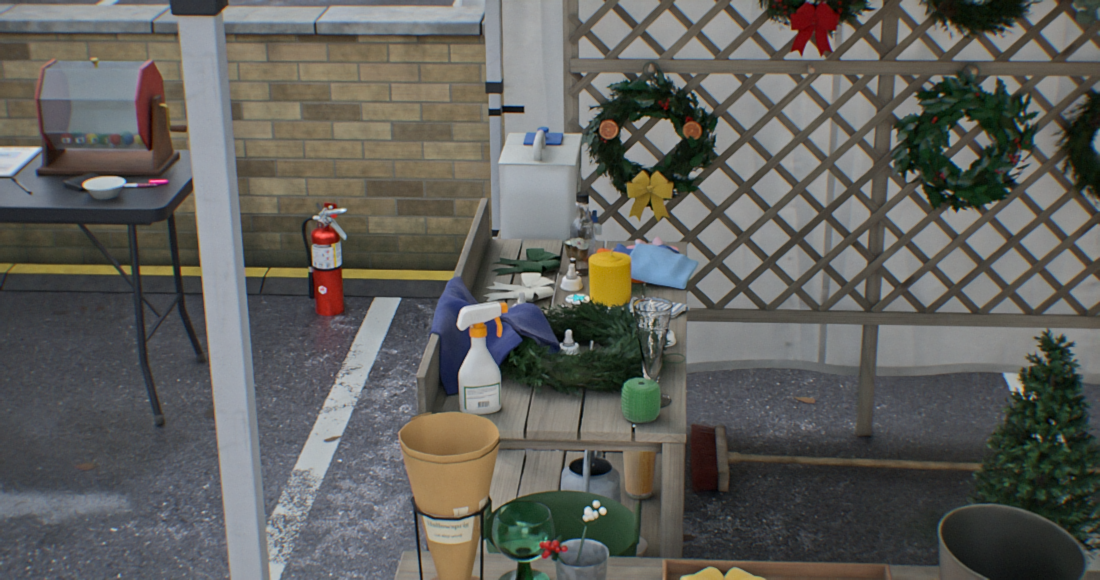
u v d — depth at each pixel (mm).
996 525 2656
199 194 1997
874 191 4899
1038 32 4680
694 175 5066
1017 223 5043
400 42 6210
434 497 2815
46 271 6496
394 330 6020
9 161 5454
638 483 4188
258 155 6417
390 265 6542
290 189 6458
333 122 6345
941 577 2562
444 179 6394
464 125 6309
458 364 3481
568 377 3425
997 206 4874
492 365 3316
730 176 4910
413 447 2891
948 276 5113
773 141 5008
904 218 5053
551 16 4917
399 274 6418
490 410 3340
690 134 4772
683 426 3281
